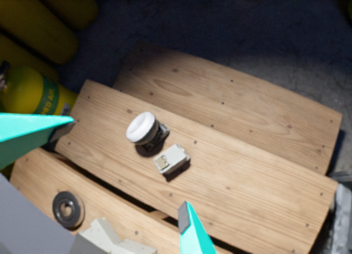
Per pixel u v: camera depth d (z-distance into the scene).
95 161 0.852
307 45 1.151
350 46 1.091
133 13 1.415
